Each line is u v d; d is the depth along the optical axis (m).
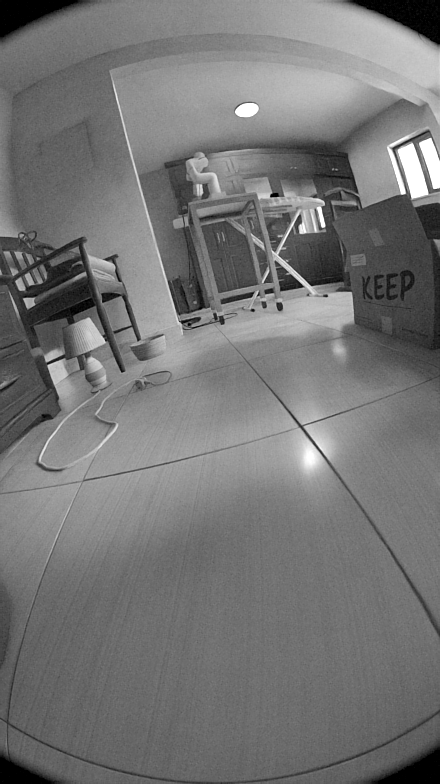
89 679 0.094
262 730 0.053
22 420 0.573
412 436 0.265
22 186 0.927
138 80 0.885
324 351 0.647
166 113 1.546
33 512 0.313
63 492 0.353
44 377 0.860
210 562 0.204
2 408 0.508
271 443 0.352
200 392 0.601
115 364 1.294
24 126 0.654
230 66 0.852
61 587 0.187
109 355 1.550
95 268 0.990
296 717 0.057
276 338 0.898
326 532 0.199
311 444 0.324
